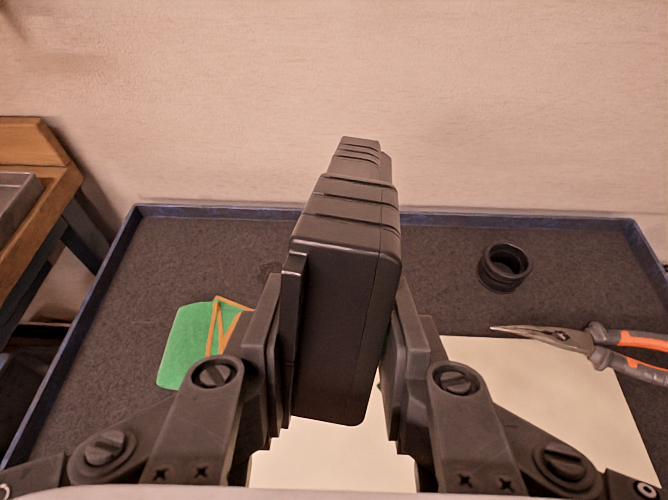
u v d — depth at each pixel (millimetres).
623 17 381
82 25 411
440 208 616
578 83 438
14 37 425
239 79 453
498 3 376
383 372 108
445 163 541
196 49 427
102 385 445
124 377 451
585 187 566
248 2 386
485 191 581
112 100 484
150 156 555
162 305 509
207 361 81
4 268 438
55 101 488
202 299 515
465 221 585
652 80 431
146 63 442
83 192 624
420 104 469
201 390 73
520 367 452
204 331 468
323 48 419
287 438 406
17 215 462
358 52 421
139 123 510
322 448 400
